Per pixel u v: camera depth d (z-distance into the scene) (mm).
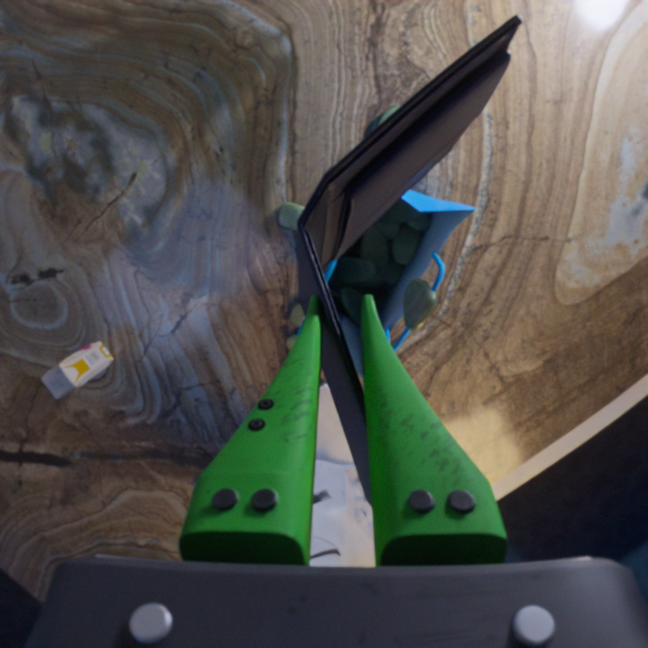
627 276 600
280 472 86
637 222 580
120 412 710
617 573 65
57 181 619
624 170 563
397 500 81
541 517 1682
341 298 572
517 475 696
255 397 688
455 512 78
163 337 671
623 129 549
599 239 591
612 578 64
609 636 57
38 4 555
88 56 570
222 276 640
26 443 742
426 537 75
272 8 542
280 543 78
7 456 753
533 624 58
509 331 633
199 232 625
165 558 785
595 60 529
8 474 764
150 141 597
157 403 702
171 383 691
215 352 672
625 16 513
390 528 78
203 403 696
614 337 625
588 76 535
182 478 736
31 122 598
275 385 109
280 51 557
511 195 584
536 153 568
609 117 547
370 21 540
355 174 162
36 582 836
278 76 565
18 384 711
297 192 602
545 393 654
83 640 59
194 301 653
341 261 559
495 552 78
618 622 59
